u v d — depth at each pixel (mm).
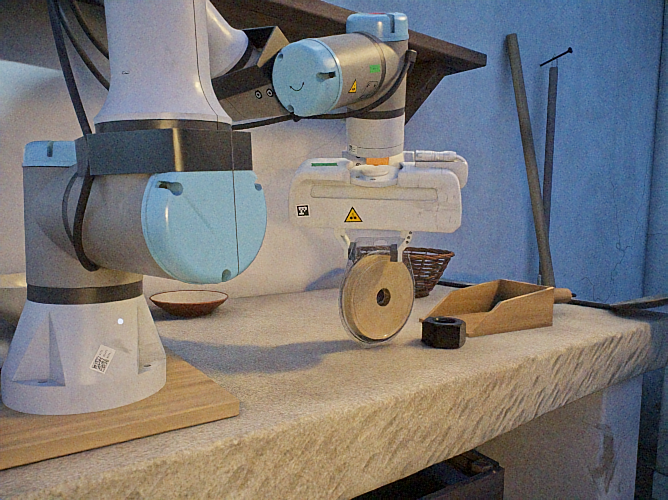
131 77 321
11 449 335
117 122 316
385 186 567
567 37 1658
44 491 314
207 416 412
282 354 611
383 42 497
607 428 867
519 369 613
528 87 1549
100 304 408
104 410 398
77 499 325
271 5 792
